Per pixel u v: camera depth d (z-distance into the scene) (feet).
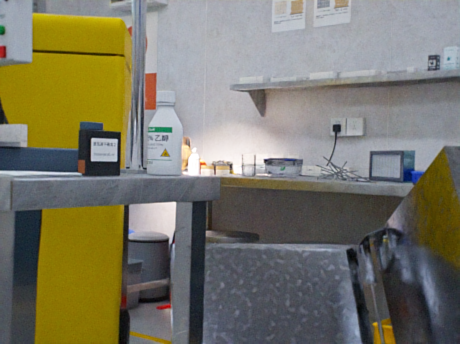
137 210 14.264
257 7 12.359
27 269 2.956
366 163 10.974
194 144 13.284
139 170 3.989
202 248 3.814
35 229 2.979
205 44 13.122
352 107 11.140
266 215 12.192
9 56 4.225
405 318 5.763
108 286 7.684
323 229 11.458
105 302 7.681
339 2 11.306
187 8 13.421
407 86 10.560
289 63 11.912
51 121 7.657
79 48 7.683
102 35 7.700
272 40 12.144
